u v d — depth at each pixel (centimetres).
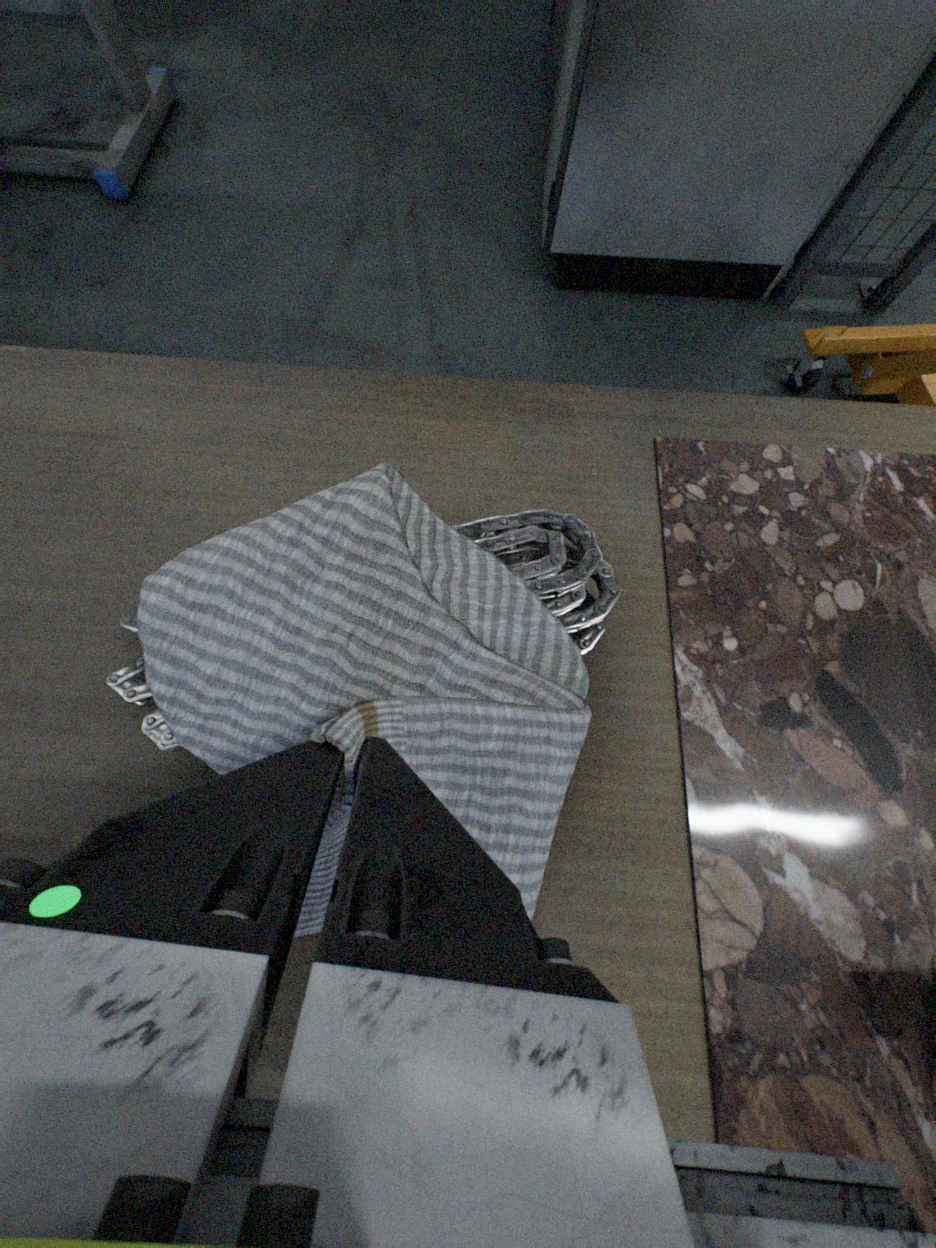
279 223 119.1
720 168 88.1
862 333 93.3
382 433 19.9
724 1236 5.0
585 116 82.7
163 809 7.3
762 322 108.2
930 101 76.7
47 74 141.1
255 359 103.4
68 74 141.3
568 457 19.5
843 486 18.9
